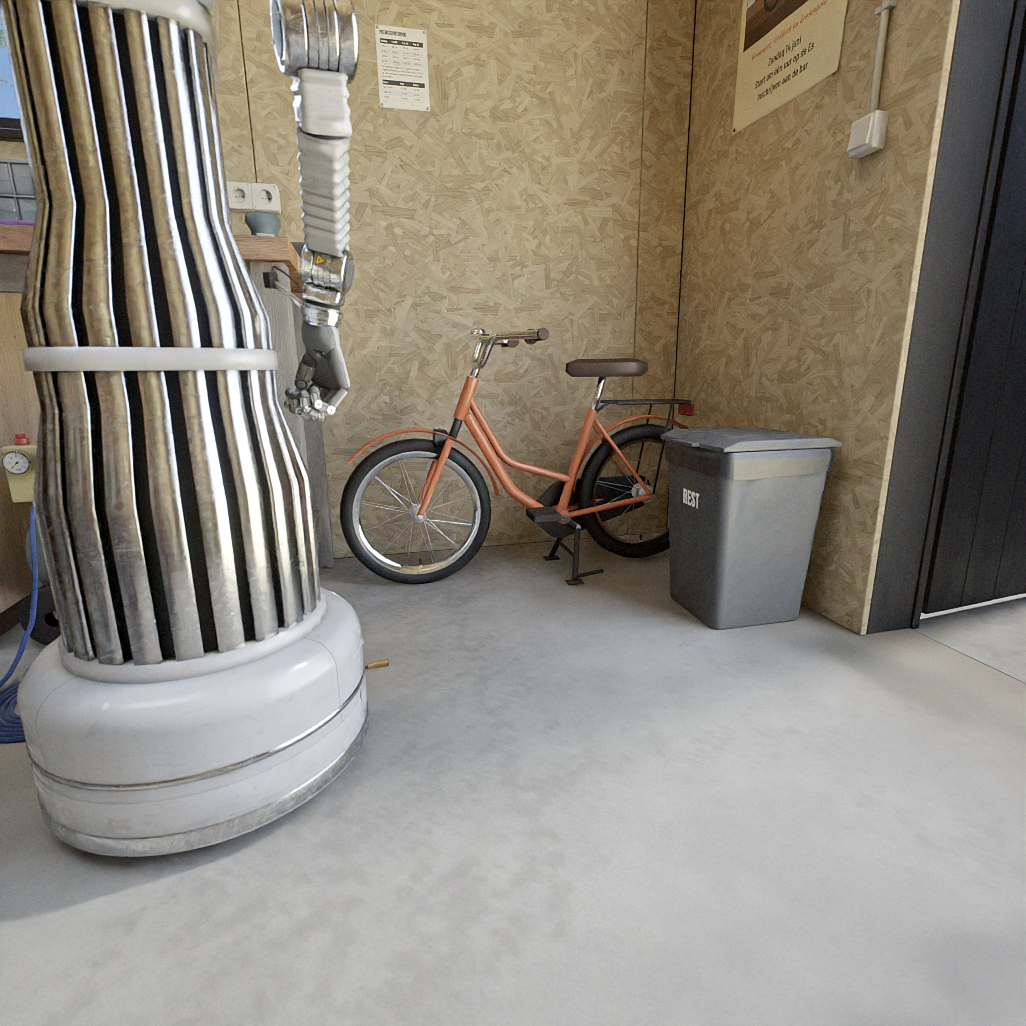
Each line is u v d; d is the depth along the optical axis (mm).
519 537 2136
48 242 666
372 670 1239
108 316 665
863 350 1318
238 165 1658
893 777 902
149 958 632
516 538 2134
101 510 708
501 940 649
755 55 1600
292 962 626
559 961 625
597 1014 573
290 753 792
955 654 1288
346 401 1878
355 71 726
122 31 659
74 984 605
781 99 1515
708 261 1887
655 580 1756
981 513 1434
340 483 1933
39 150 651
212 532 730
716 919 671
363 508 1971
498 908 687
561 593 1659
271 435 793
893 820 816
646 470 2201
